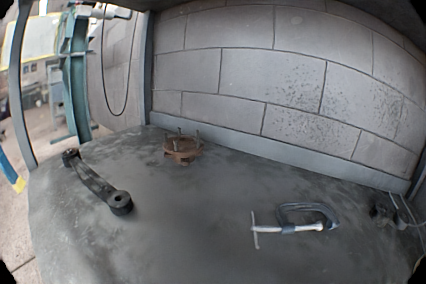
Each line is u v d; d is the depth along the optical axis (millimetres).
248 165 455
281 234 217
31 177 195
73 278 68
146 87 676
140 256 158
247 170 427
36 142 728
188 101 649
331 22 260
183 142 417
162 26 575
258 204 296
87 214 197
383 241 103
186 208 274
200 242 204
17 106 140
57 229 129
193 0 443
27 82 2715
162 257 166
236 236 219
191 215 259
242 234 223
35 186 180
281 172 423
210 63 537
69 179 266
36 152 595
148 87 688
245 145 534
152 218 237
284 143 458
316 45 328
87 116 684
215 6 430
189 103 650
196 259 172
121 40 767
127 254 154
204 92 597
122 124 1036
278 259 168
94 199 239
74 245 123
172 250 182
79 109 627
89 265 107
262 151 508
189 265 161
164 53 629
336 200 284
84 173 271
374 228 153
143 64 612
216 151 531
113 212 217
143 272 134
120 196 243
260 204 296
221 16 440
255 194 328
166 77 666
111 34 808
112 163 382
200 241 205
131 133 625
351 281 74
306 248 177
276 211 266
